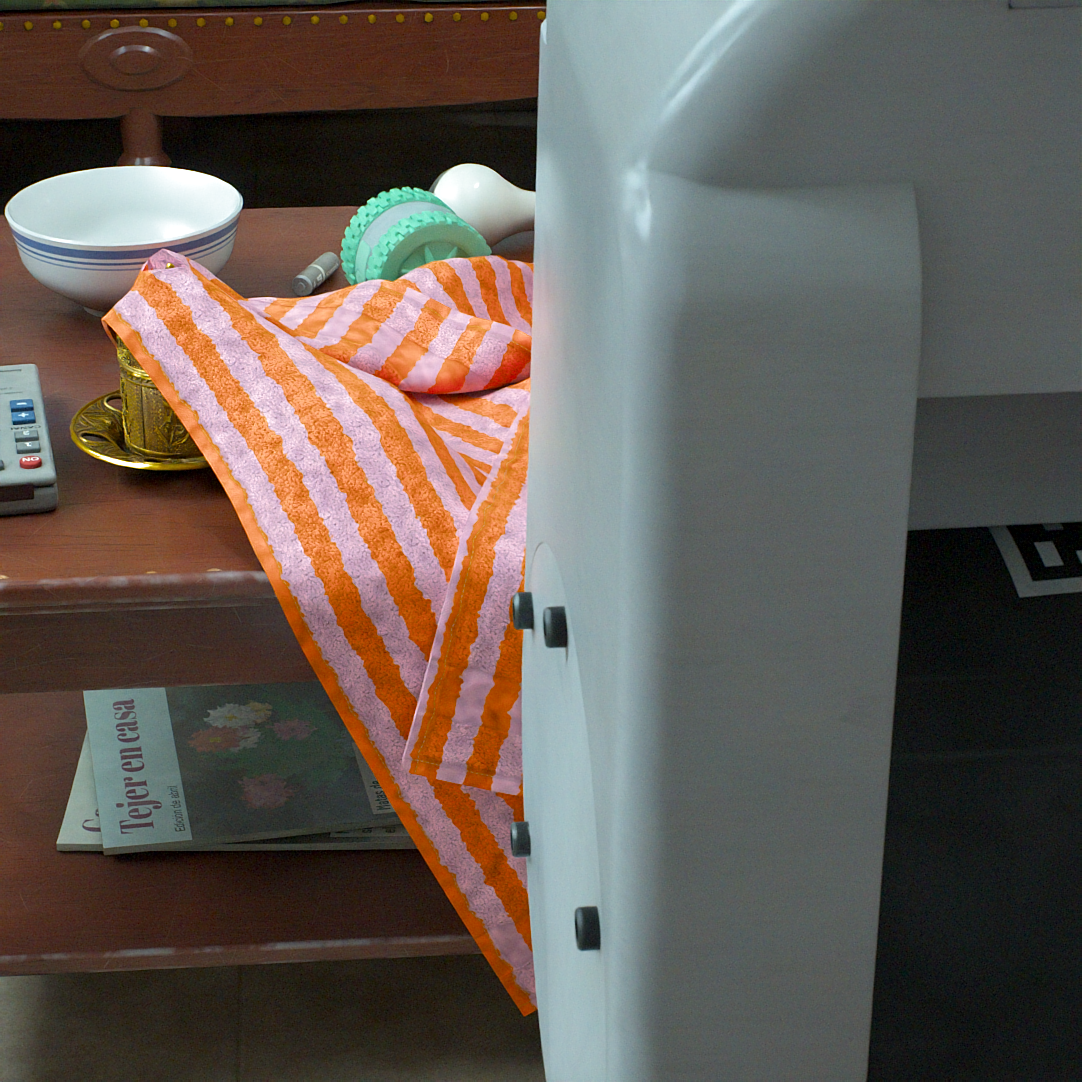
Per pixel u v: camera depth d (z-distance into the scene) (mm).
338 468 1493
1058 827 493
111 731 1883
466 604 1479
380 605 1480
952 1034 493
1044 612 510
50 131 3559
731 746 458
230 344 1532
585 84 464
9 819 1804
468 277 1724
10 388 1635
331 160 3459
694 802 462
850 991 484
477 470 1548
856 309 424
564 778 543
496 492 1526
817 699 455
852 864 471
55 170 3422
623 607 450
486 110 3638
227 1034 1848
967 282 439
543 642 569
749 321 423
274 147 3504
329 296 1700
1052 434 501
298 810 1795
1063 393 486
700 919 473
